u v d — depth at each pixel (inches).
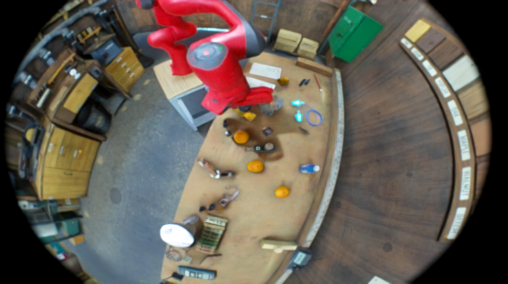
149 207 43.50
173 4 6.58
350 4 31.75
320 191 18.40
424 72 6.11
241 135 19.35
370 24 11.94
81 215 31.68
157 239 38.32
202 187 18.43
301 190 19.52
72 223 22.20
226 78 9.45
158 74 30.99
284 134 22.22
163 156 51.52
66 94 21.16
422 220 3.62
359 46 18.50
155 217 42.33
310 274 9.85
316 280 7.94
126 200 42.58
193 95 50.73
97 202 38.45
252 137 21.55
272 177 19.85
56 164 21.17
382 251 5.00
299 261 11.94
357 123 19.50
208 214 16.65
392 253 3.81
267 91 15.13
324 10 45.35
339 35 18.82
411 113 9.09
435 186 4.17
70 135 28.53
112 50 35.54
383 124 13.65
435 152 5.32
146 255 33.10
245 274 13.23
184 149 53.44
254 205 18.25
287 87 25.52
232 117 22.32
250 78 25.35
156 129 54.78
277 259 14.92
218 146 20.61
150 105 58.14
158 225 41.16
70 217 22.96
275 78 26.00
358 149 17.53
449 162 3.45
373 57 15.96
